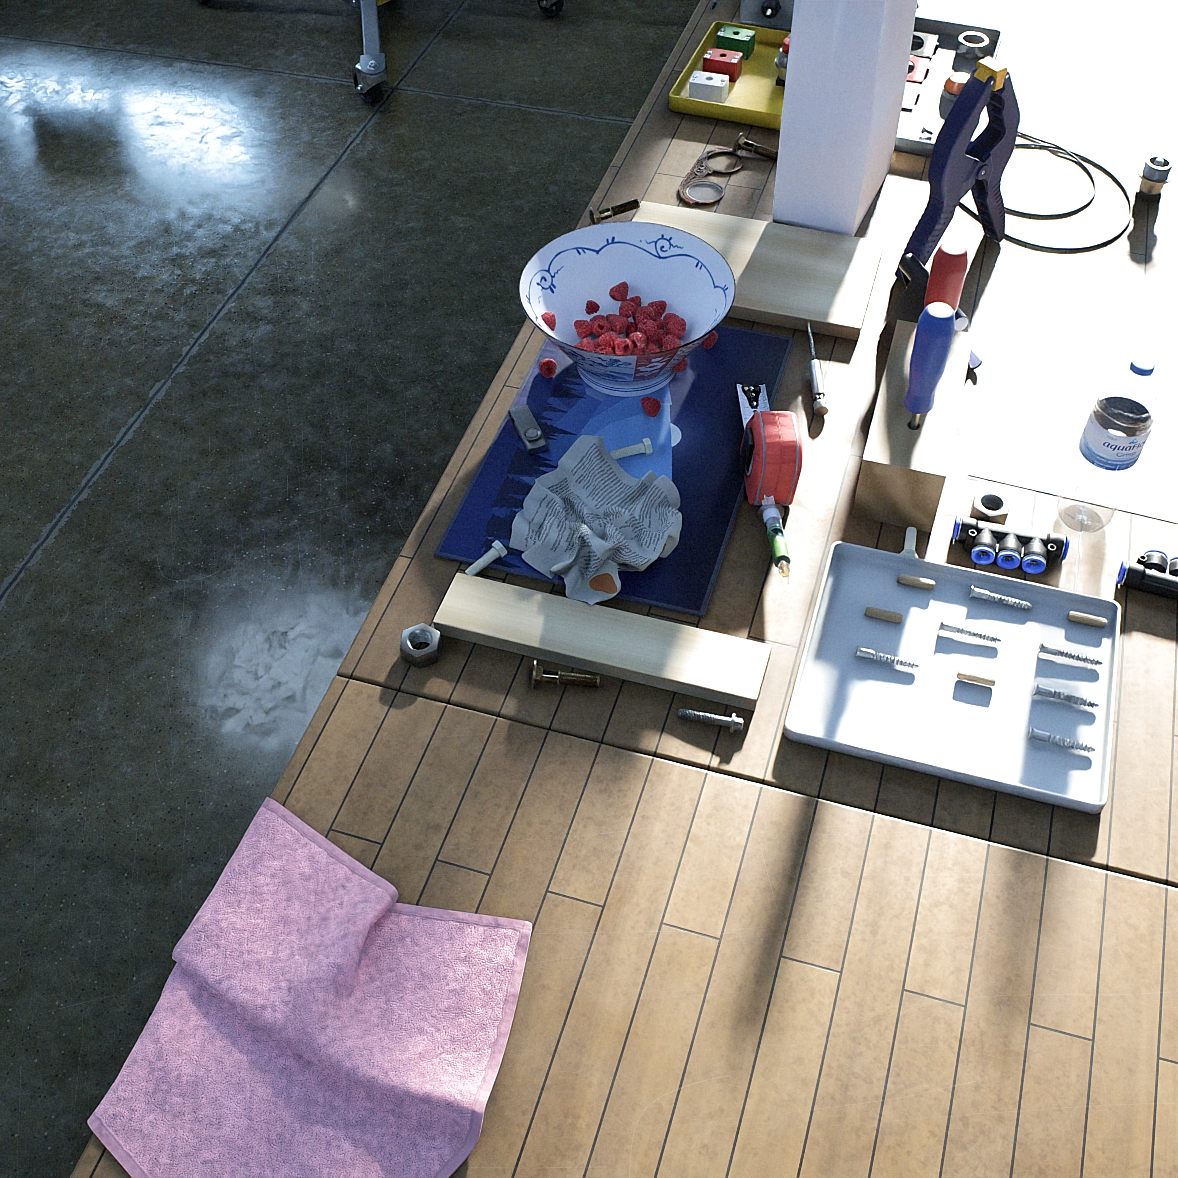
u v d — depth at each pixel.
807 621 1.054
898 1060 0.825
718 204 1.428
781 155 1.335
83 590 2.264
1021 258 1.357
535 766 0.972
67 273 2.854
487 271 2.820
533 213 2.955
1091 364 1.247
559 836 0.934
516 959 0.872
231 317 2.739
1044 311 1.300
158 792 1.999
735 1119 0.804
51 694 2.122
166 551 2.318
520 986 0.862
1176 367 1.243
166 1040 0.834
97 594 2.257
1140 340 1.269
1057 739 0.965
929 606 1.058
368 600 2.237
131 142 3.194
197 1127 0.804
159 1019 0.845
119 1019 1.768
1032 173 1.458
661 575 1.084
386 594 1.081
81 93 3.357
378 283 2.802
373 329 2.702
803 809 0.944
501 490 1.150
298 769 0.974
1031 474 1.154
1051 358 1.254
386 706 1.009
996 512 1.105
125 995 1.790
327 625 2.203
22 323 2.745
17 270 2.867
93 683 2.135
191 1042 0.837
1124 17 1.692
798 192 1.360
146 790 2.002
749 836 0.931
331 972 0.849
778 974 0.864
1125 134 1.509
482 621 1.040
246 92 3.334
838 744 0.963
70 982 1.803
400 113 3.247
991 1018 0.841
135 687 2.128
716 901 0.899
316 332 2.700
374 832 0.939
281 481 2.424
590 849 0.927
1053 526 1.115
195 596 2.250
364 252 2.874
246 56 3.456
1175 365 1.245
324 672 2.140
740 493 1.142
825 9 1.209
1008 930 0.880
